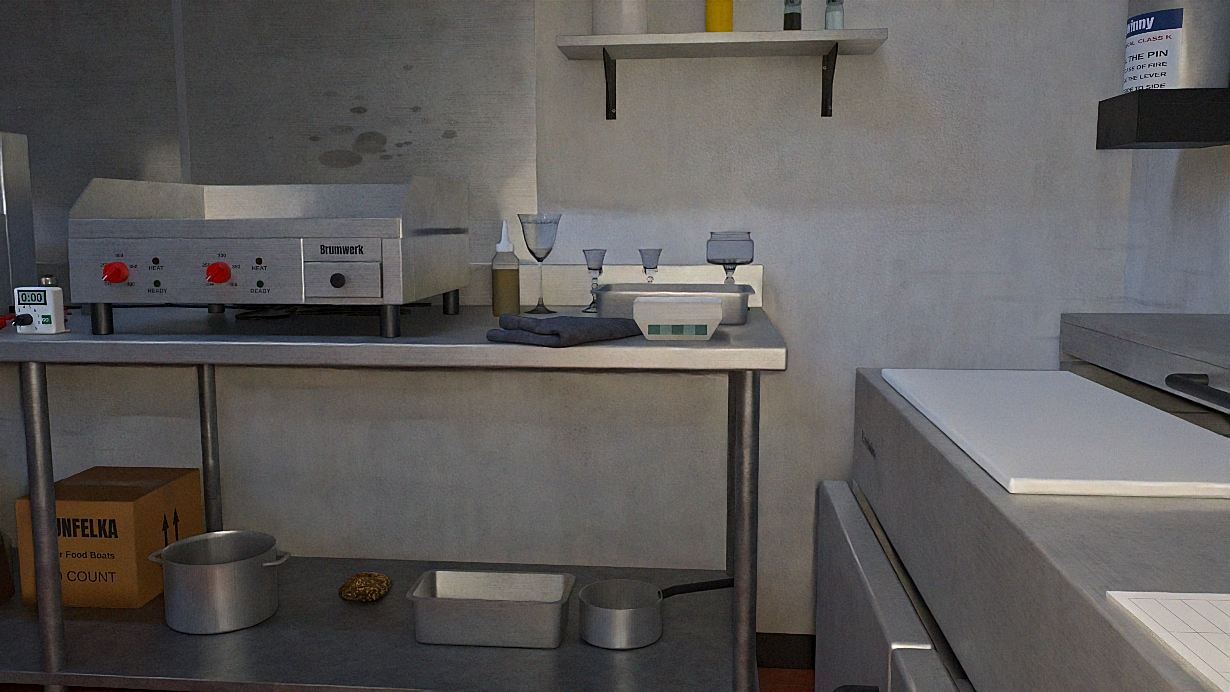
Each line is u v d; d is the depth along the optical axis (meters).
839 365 2.388
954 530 0.894
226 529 2.600
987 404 1.119
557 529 2.509
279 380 2.536
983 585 0.800
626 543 2.495
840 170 2.334
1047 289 2.319
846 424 2.404
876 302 2.362
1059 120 2.271
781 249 2.369
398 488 2.539
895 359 2.373
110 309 1.831
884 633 0.960
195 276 1.771
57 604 1.880
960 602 0.871
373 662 1.923
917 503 1.051
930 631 1.485
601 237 2.409
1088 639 0.581
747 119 2.341
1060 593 0.627
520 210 2.420
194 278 1.771
